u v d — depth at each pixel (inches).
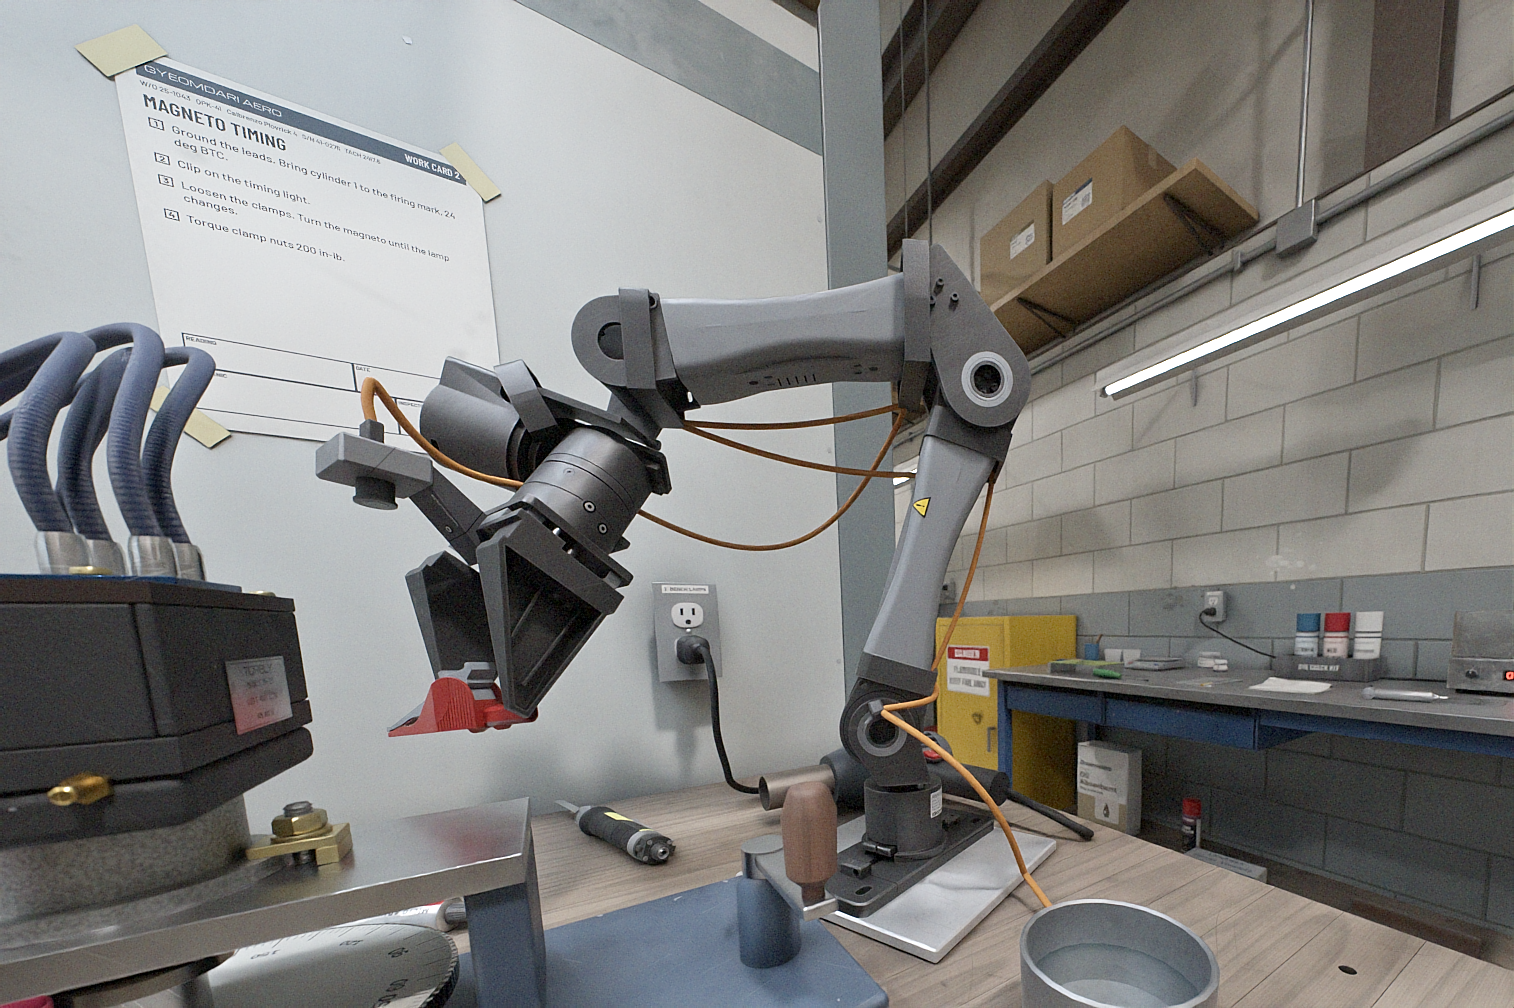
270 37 17.95
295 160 18.44
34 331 15.92
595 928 12.65
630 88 23.69
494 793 23.00
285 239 18.46
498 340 21.87
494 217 21.49
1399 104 62.36
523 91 21.68
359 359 19.68
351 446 10.63
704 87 25.30
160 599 6.35
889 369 16.31
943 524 15.88
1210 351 72.32
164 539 7.89
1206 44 84.04
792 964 11.15
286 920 7.11
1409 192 62.31
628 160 23.86
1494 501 58.89
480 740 22.59
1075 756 110.12
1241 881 16.63
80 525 7.86
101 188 16.37
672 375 14.61
